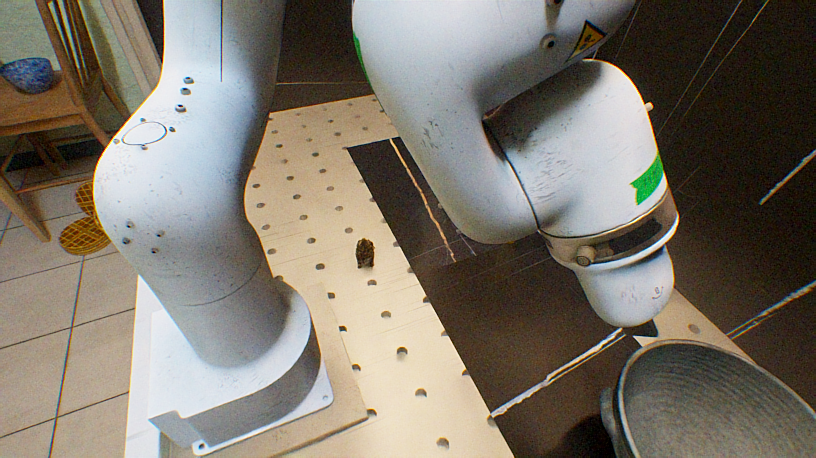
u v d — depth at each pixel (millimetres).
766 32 357
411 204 620
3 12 1516
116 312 1325
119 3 589
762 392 346
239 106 281
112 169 211
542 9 148
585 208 219
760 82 371
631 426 368
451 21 148
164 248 229
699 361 367
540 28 152
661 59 451
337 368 422
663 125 469
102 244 1520
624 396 366
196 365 343
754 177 395
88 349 1230
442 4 147
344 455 371
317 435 375
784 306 400
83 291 1384
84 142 1902
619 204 214
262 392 335
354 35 176
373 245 559
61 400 1120
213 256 250
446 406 404
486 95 170
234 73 289
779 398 336
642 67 475
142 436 383
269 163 694
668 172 479
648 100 479
